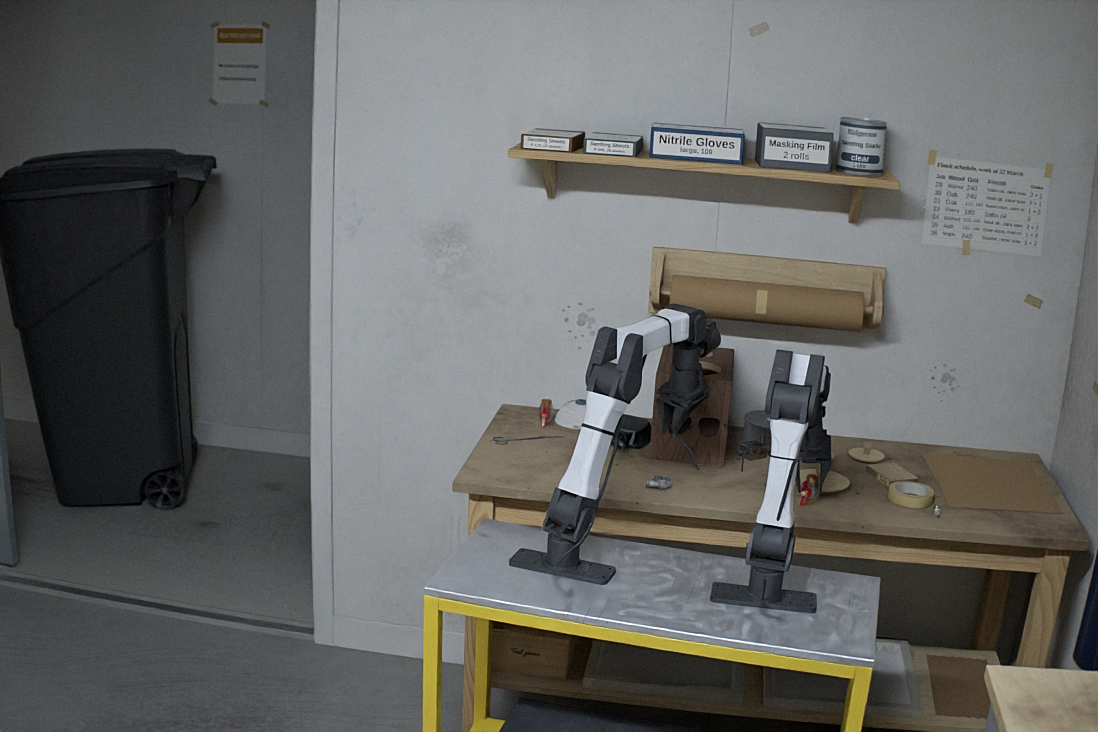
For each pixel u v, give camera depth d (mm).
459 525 3310
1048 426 2992
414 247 3129
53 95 4655
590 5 2904
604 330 2429
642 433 2936
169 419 4192
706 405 2806
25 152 4737
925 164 2877
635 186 3002
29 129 4709
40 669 3179
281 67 4486
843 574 2455
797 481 2616
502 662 2913
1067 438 2888
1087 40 2733
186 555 3949
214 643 3418
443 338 3180
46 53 4613
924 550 2591
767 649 2166
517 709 2615
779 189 2949
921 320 2976
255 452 4883
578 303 3101
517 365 3168
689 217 3002
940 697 2860
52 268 3925
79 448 4156
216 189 4650
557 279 3093
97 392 4100
